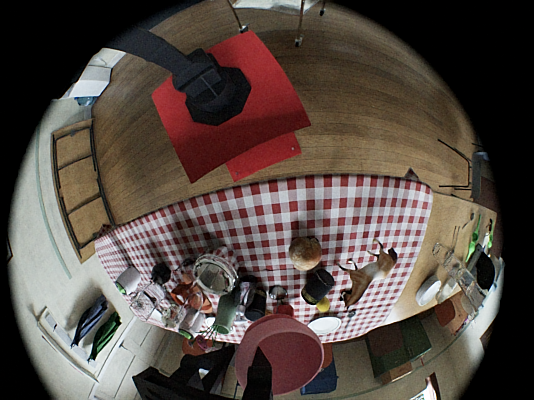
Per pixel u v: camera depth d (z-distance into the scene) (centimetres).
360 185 29.0
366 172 81.2
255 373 8.9
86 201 92.3
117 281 51.1
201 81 18.5
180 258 52.1
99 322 104.2
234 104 29.3
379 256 30.7
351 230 36.7
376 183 27.5
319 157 84.3
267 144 84.8
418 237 30.7
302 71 51.0
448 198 19.9
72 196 71.3
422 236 29.8
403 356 110.8
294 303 55.3
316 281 40.9
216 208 38.7
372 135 65.2
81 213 88.1
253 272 49.8
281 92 26.5
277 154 87.5
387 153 68.1
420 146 51.1
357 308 52.9
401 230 32.5
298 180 31.5
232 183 103.6
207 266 40.2
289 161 89.7
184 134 35.6
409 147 57.2
